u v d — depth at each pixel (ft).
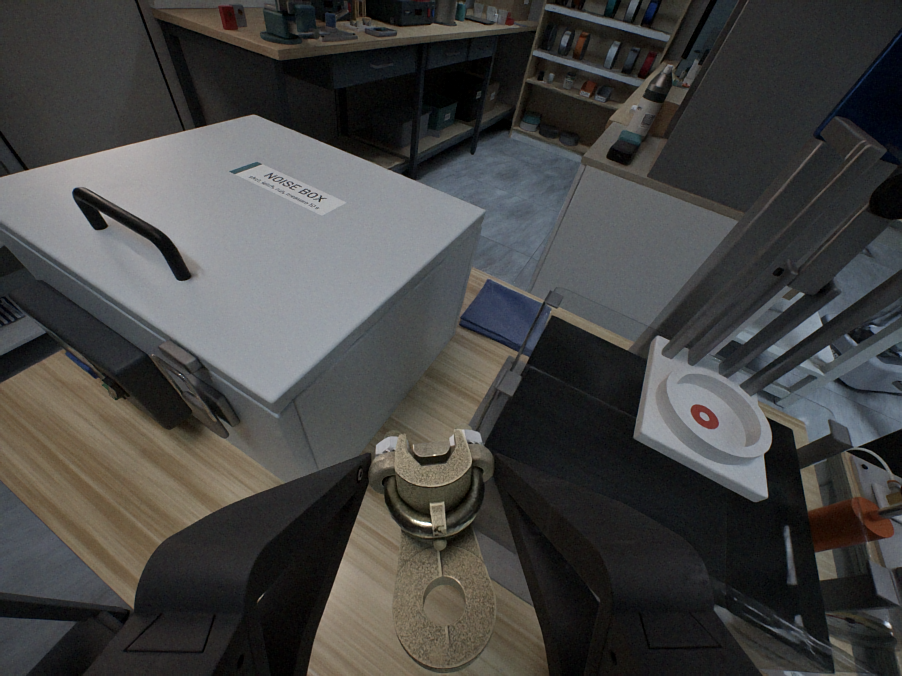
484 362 1.892
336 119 8.038
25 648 2.632
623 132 3.469
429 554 0.403
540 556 0.333
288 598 0.294
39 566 2.958
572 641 0.275
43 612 2.107
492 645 1.118
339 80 5.005
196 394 0.815
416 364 1.573
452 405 1.685
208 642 0.179
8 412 1.349
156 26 4.602
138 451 1.333
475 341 1.983
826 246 0.704
